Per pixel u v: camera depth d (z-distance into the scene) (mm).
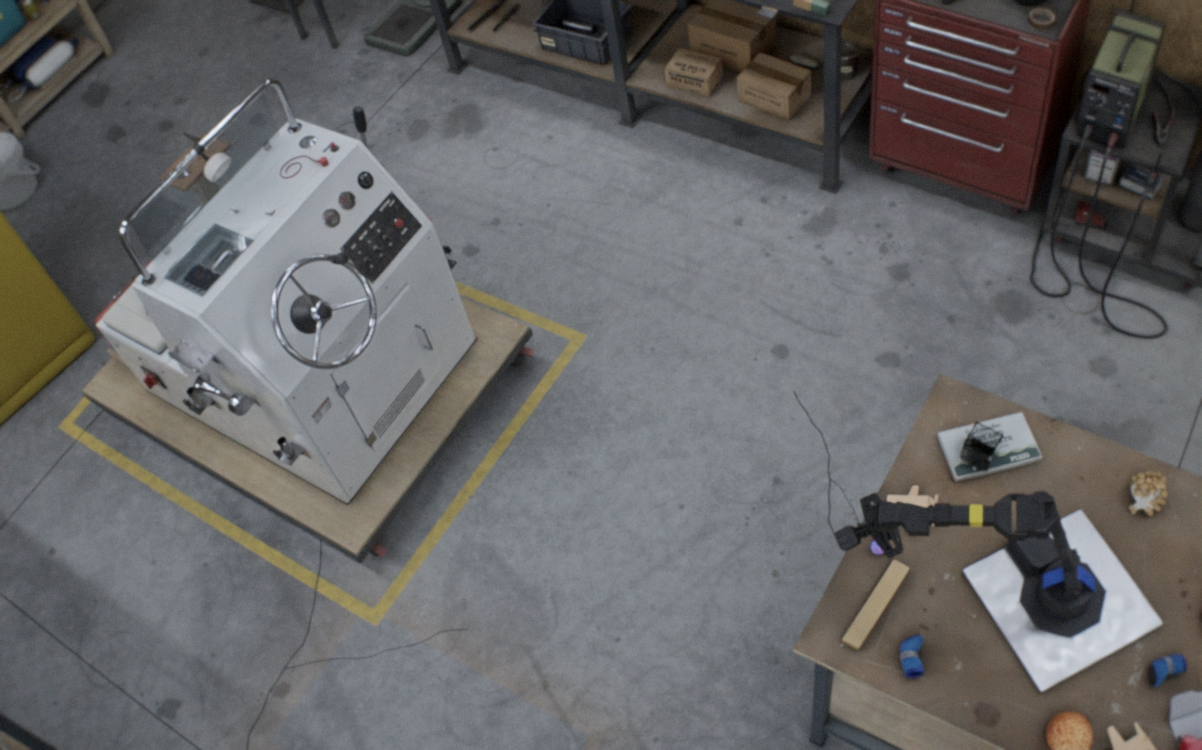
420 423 4064
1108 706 2511
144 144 5525
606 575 3802
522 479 4069
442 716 3600
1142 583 2667
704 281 4460
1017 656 2617
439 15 5170
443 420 4056
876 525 2527
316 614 3880
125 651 3902
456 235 4809
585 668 3623
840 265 4402
